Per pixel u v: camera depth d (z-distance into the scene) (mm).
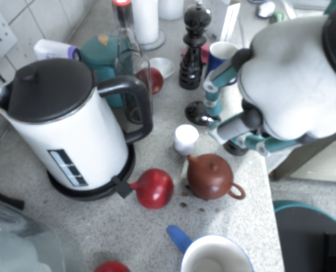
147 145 472
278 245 362
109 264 292
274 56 147
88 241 359
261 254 354
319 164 1119
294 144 187
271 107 148
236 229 375
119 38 322
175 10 761
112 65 423
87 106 264
